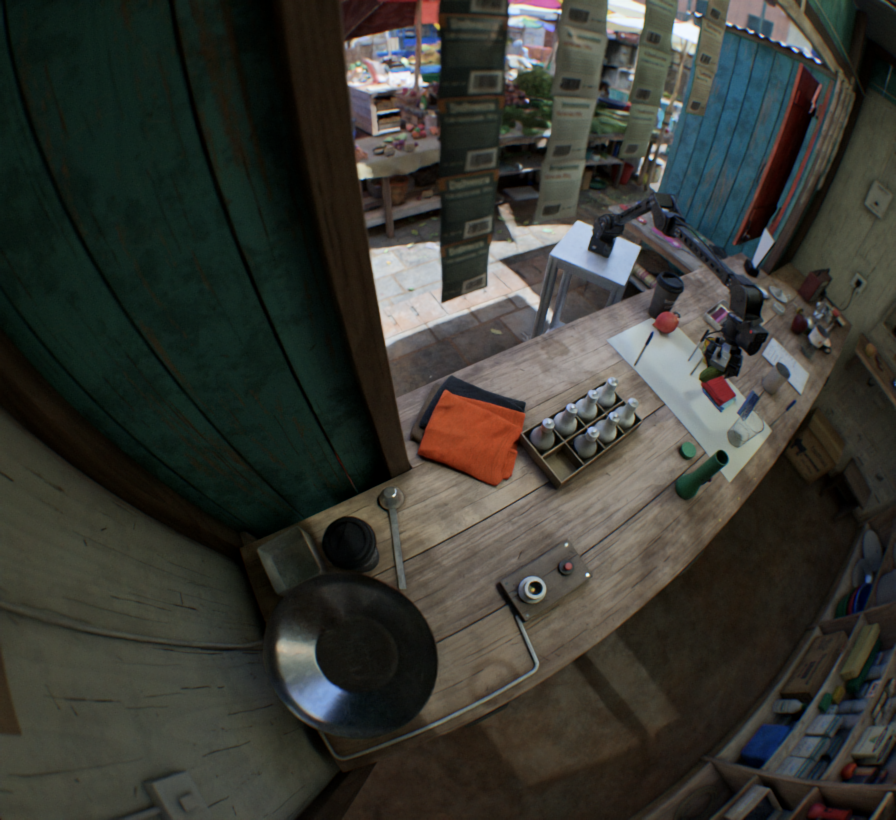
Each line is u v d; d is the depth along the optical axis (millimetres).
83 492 344
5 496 189
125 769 137
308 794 377
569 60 262
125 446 436
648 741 1026
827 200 1148
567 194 411
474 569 734
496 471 848
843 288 1282
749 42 1012
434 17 2987
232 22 170
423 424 899
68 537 276
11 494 200
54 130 136
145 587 392
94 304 282
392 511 792
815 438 1558
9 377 211
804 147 1162
